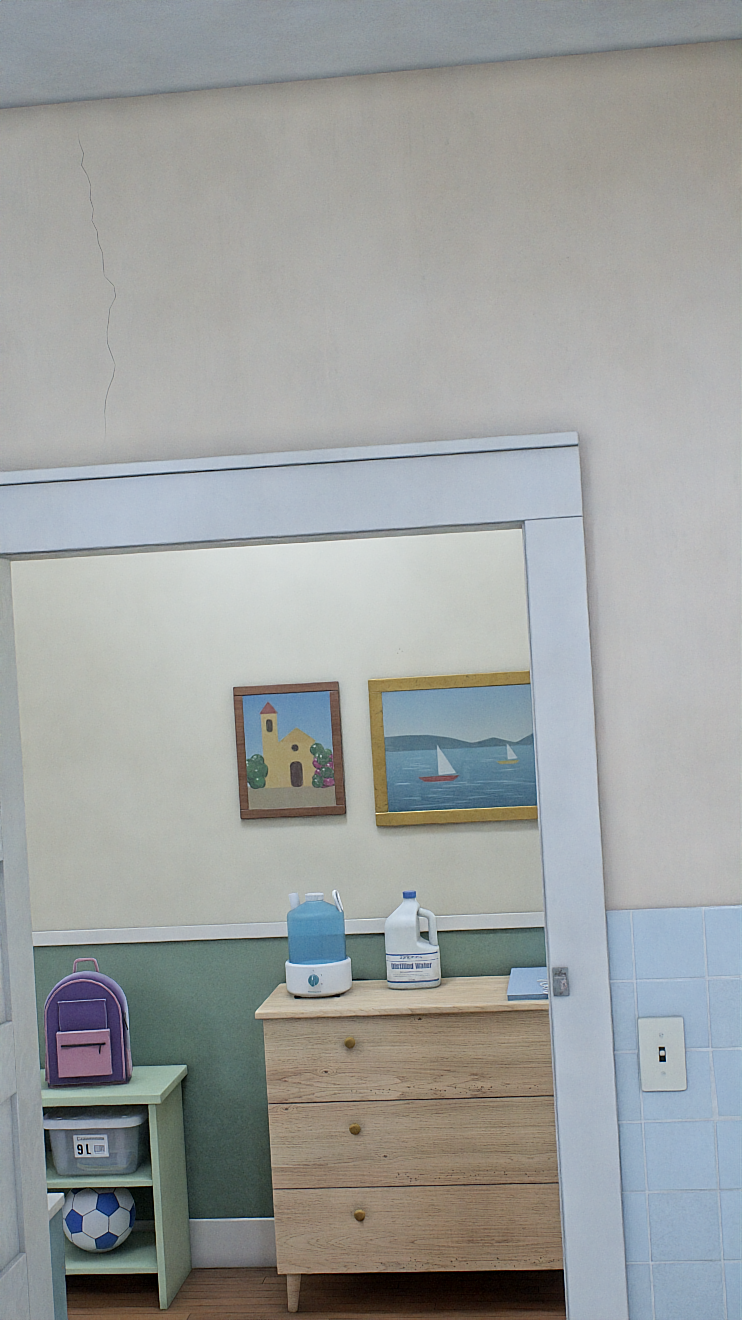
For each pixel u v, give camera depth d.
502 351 2.829
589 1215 2.804
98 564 5.532
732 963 2.791
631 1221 2.814
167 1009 5.524
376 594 5.433
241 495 2.853
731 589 2.792
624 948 2.810
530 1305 5.052
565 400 2.818
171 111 2.885
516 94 2.821
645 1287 2.813
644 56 2.797
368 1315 5.046
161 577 5.509
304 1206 5.058
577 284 2.814
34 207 2.913
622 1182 2.815
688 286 2.794
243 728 5.465
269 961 5.485
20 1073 2.820
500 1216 4.994
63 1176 5.274
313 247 2.861
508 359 2.828
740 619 2.791
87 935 5.541
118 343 2.900
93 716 5.540
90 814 5.545
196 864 5.508
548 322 2.820
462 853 5.413
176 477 2.865
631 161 2.802
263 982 5.488
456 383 2.838
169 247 2.888
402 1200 5.026
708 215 2.789
